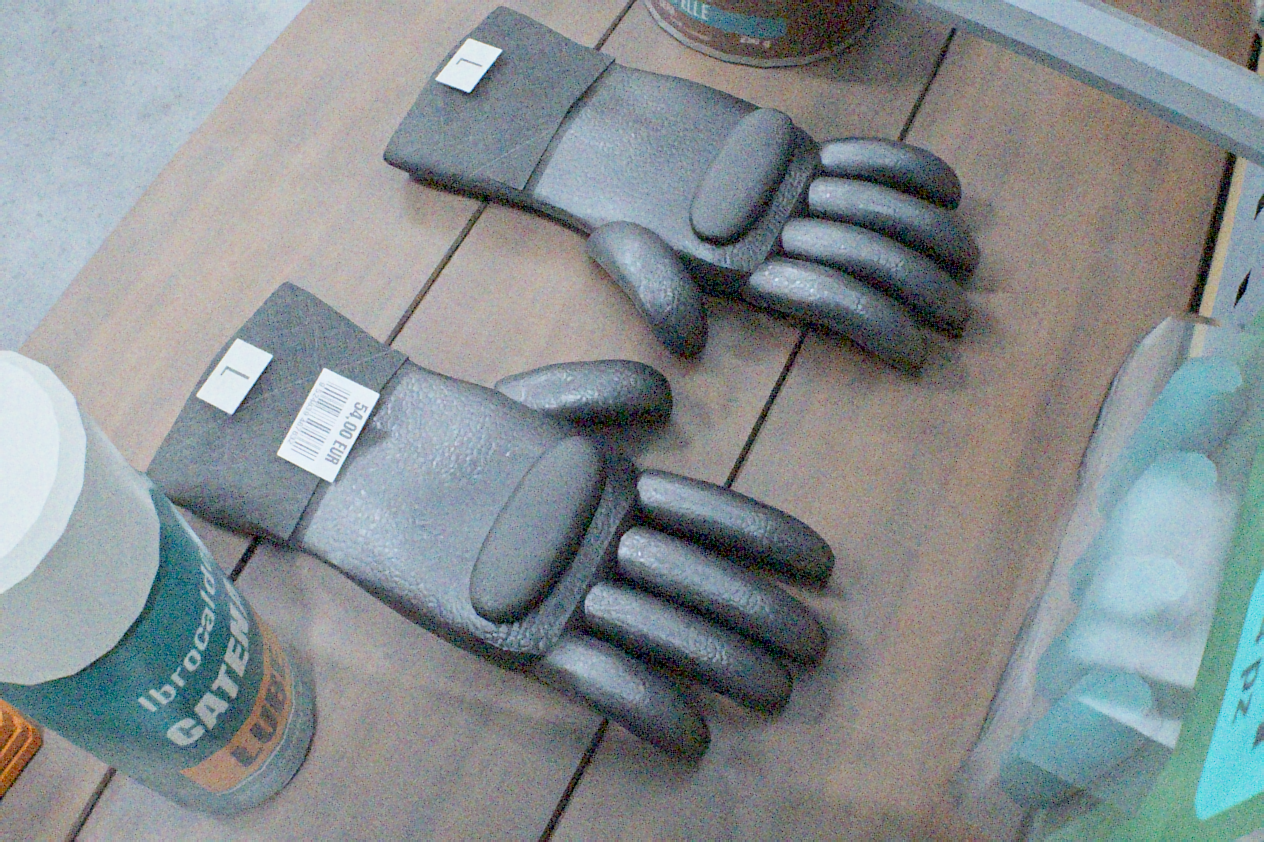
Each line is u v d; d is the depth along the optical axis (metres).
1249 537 0.117
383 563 0.402
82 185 1.629
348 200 0.502
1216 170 0.523
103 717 0.271
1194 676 0.115
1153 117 0.536
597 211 0.475
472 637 0.391
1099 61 0.082
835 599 0.424
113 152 1.658
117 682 0.261
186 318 0.473
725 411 0.458
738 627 0.397
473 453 0.416
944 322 0.460
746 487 0.444
